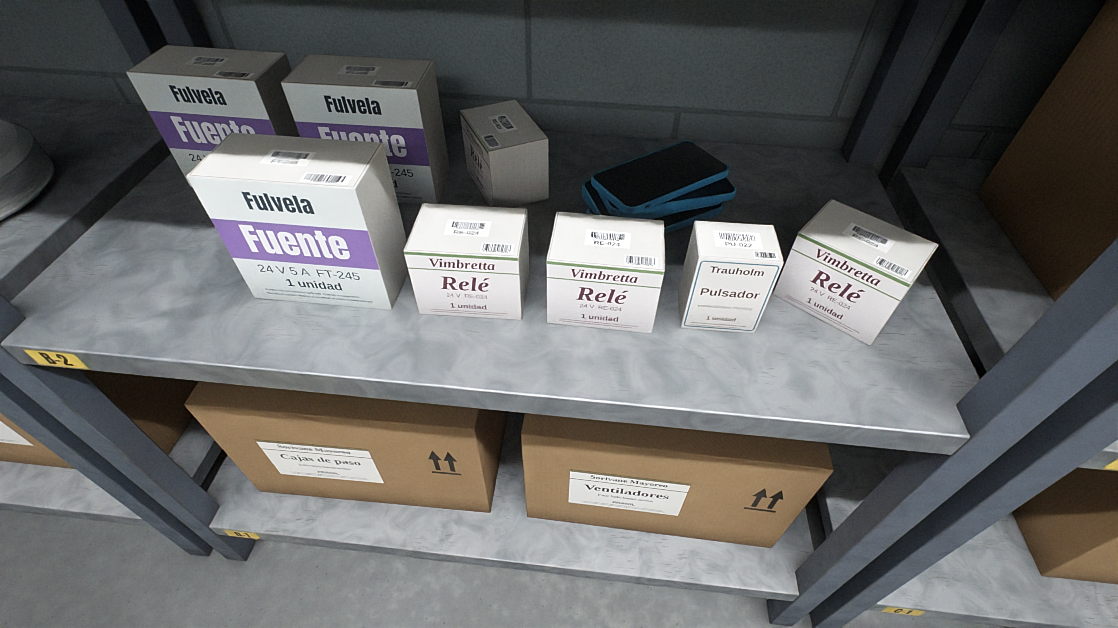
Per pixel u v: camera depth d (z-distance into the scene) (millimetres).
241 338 512
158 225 623
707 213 620
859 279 485
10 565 907
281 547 932
